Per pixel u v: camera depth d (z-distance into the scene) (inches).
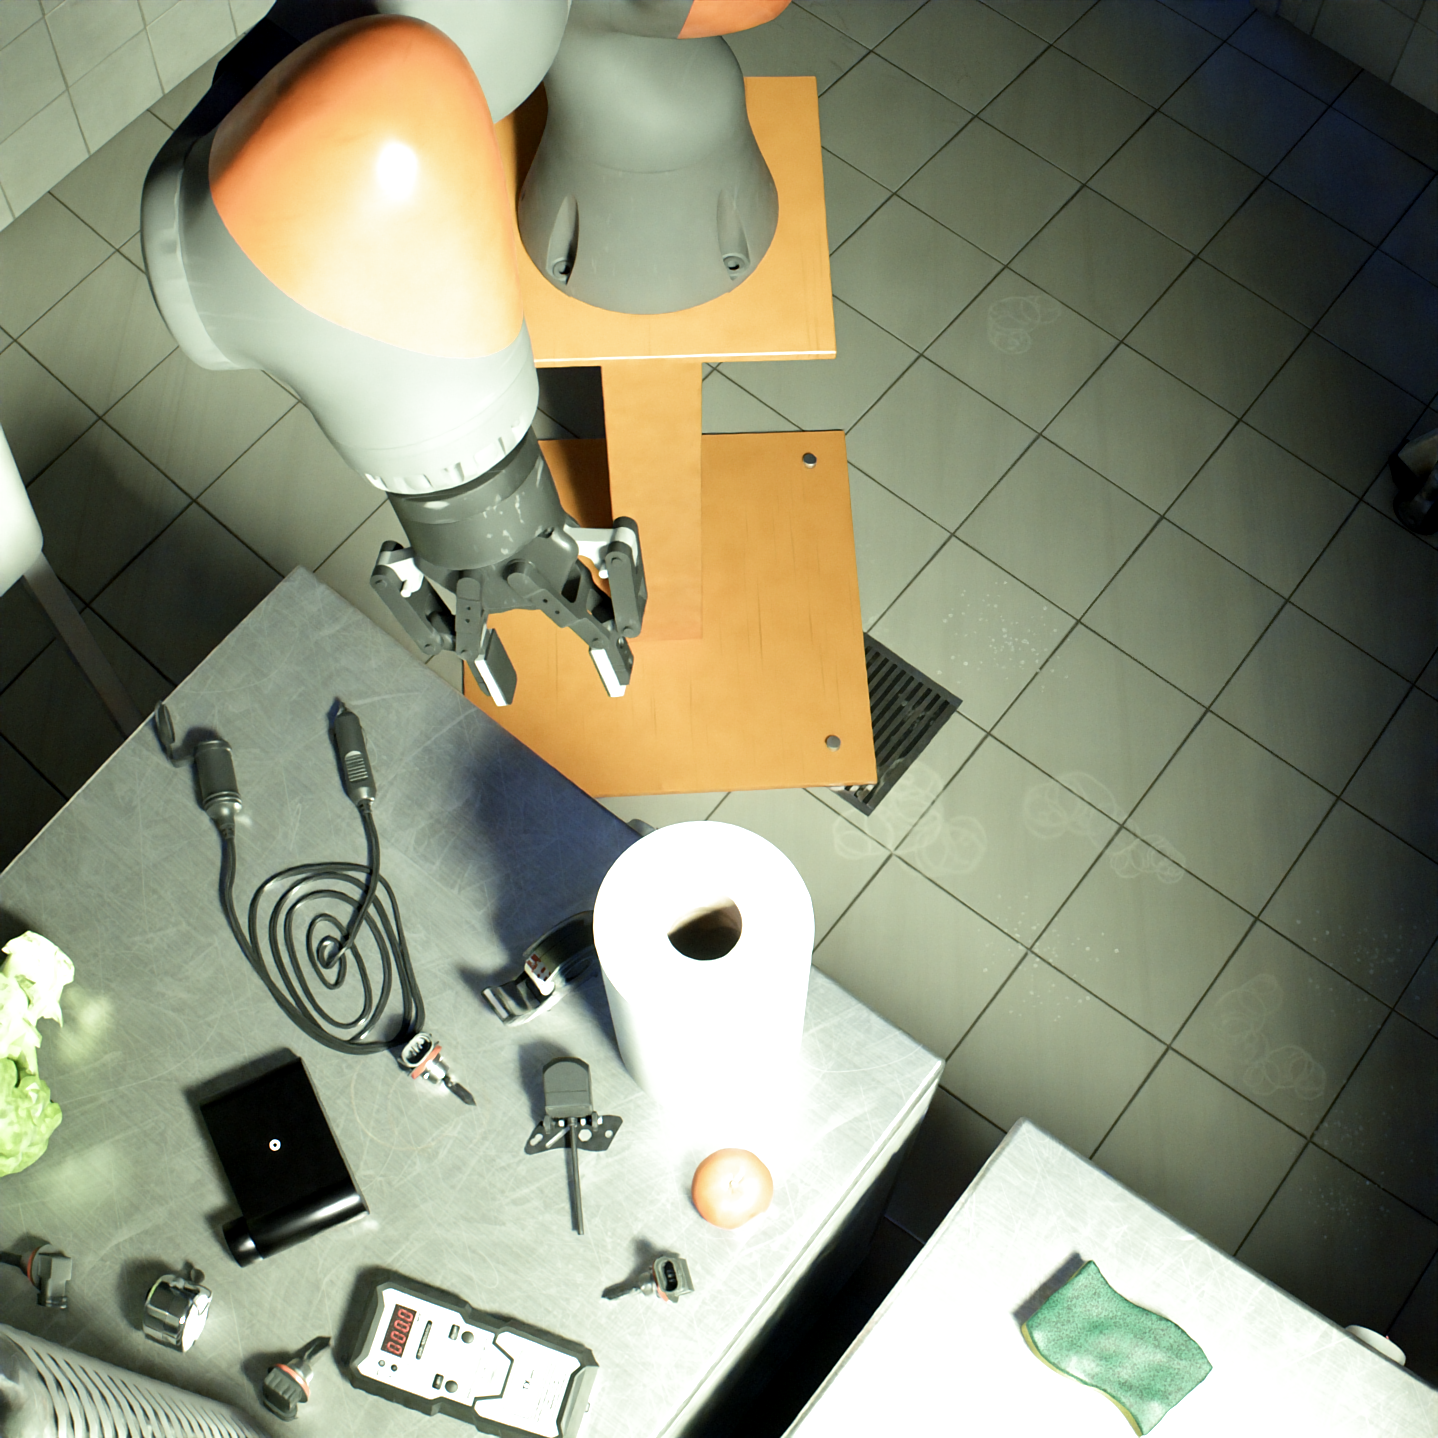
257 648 52.68
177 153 29.68
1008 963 91.63
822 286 70.06
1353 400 112.18
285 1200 44.19
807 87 74.65
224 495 95.47
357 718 51.72
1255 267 115.75
